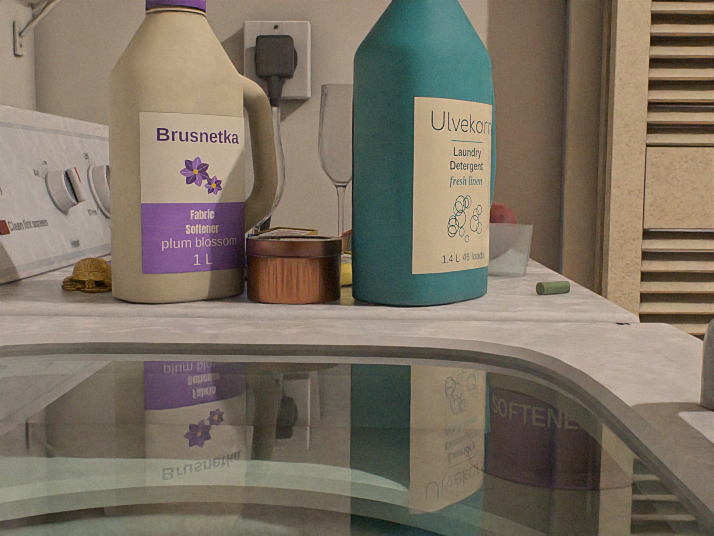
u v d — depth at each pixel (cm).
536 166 141.9
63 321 55.5
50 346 51.0
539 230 143.0
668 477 29.5
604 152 132.8
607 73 131.6
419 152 65.5
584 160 136.7
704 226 128.9
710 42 128.3
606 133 132.5
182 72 66.6
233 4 140.6
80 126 115.2
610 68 128.6
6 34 131.6
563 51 140.0
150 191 66.4
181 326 54.0
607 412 37.2
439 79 65.7
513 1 139.4
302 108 142.0
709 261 130.5
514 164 142.0
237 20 140.9
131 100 65.9
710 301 131.4
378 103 66.2
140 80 65.5
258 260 68.7
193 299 68.8
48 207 94.8
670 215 128.7
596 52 135.0
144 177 66.2
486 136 71.0
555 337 51.1
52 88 142.8
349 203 143.4
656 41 128.4
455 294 68.8
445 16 67.2
